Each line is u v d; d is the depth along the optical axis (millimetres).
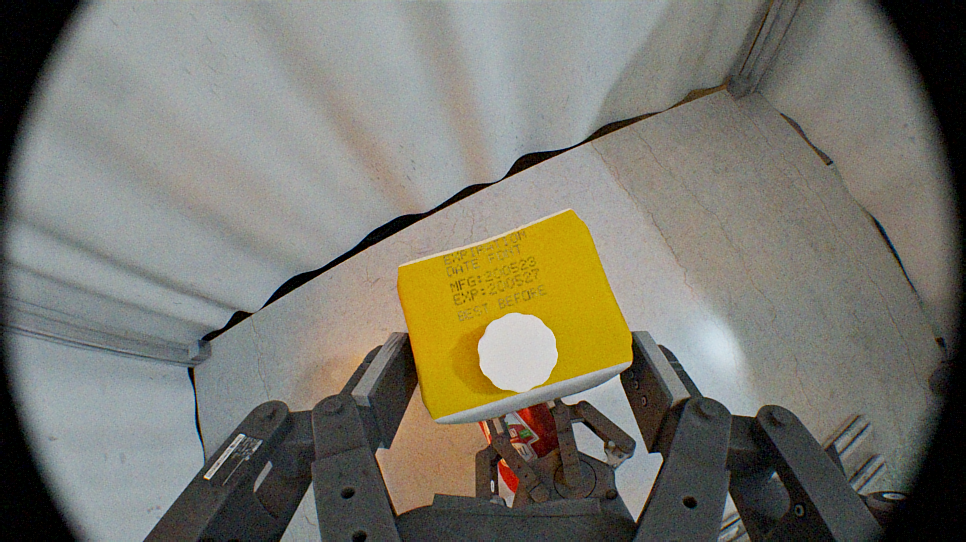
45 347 262
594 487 192
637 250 455
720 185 458
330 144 371
